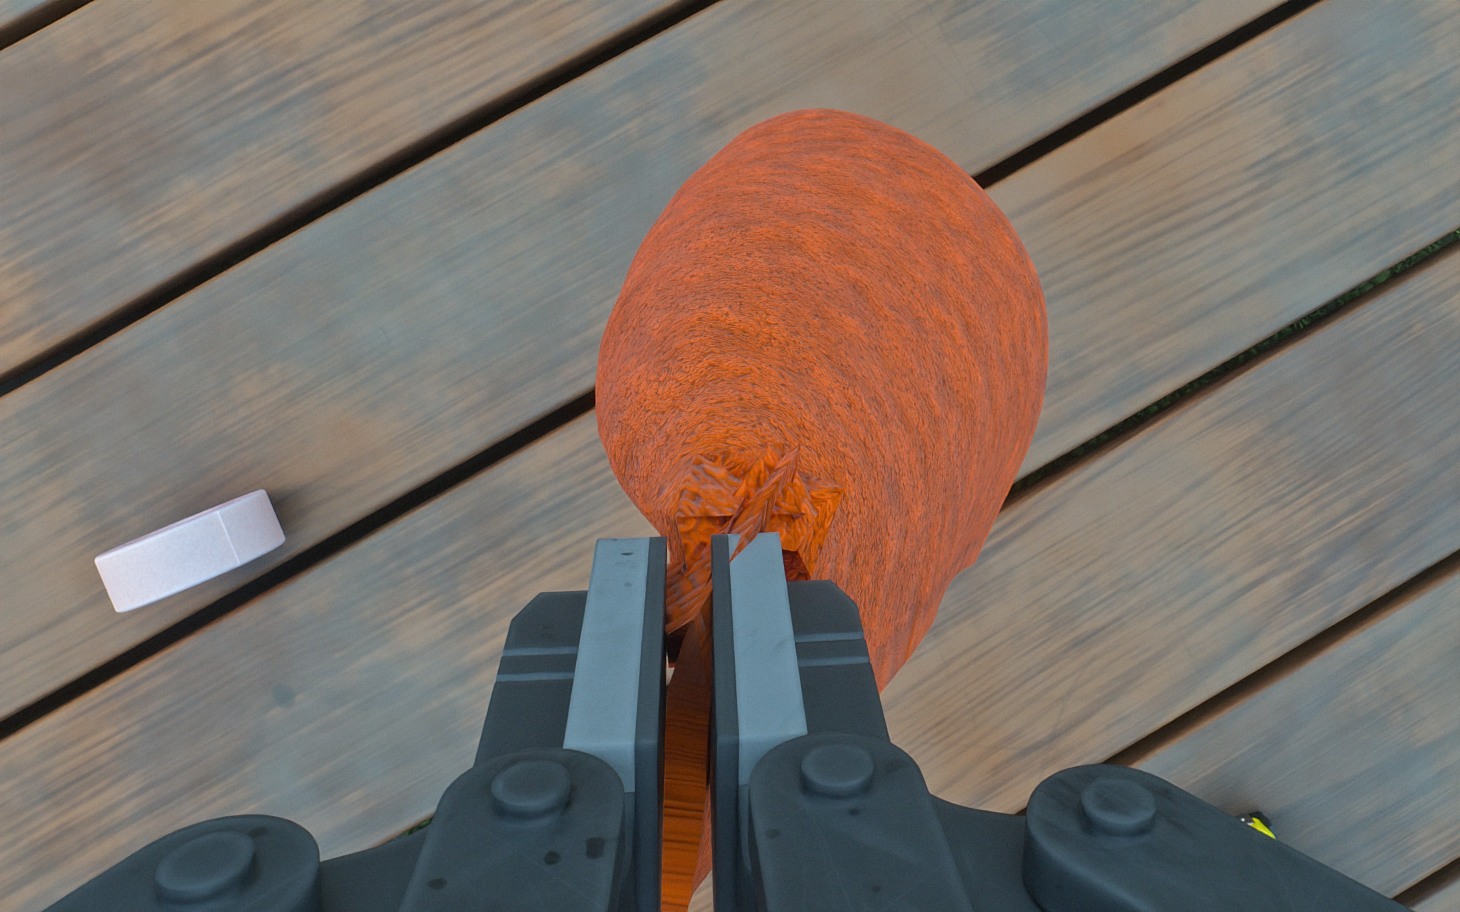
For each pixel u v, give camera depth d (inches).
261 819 3.14
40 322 22.05
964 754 23.34
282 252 22.37
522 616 4.57
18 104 21.98
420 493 28.02
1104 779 3.42
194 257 22.24
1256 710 23.75
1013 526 23.36
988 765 23.37
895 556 7.73
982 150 23.26
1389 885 23.99
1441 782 24.04
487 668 22.73
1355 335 23.79
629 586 4.51
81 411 22.13
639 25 22.94
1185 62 29.14
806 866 3.12
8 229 21.99
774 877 3.07
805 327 8.03
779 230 10.00
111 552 19.75
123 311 22.42
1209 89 23.57
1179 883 3.12
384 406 22.53
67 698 27.60
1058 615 23.44
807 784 3.37
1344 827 23.91
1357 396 23.80
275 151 22.32
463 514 22.67
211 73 22.22
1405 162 23.86
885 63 23.11
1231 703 23.84
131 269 22.15
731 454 5.70
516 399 22.69
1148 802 3.33
